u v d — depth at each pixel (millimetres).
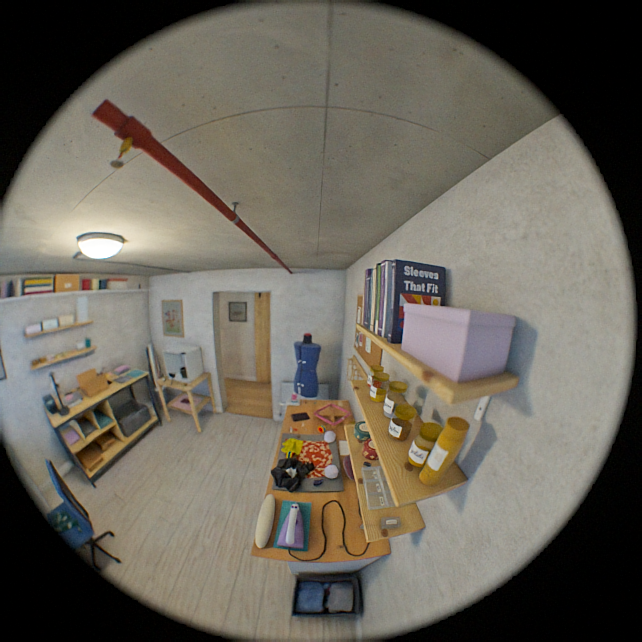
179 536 572
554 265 106
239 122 207
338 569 395
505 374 210
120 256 965
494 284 268
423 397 538
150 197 396
